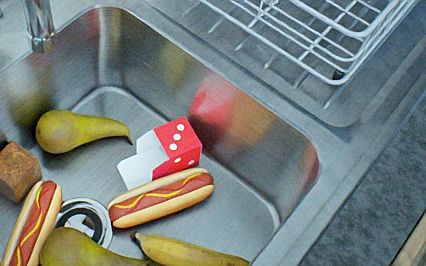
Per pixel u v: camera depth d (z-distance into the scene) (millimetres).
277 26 895
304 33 888
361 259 677
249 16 906
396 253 683
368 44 778
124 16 913
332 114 801
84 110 991
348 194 722
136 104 1000
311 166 777
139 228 869
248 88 816
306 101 813
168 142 898
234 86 824
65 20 884
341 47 839
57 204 863
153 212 856
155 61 920
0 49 847
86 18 908
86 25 916
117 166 927
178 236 863
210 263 779
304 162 795
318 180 734
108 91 1015
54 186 877
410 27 900
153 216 857
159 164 931
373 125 784
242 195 904
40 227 840
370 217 708
